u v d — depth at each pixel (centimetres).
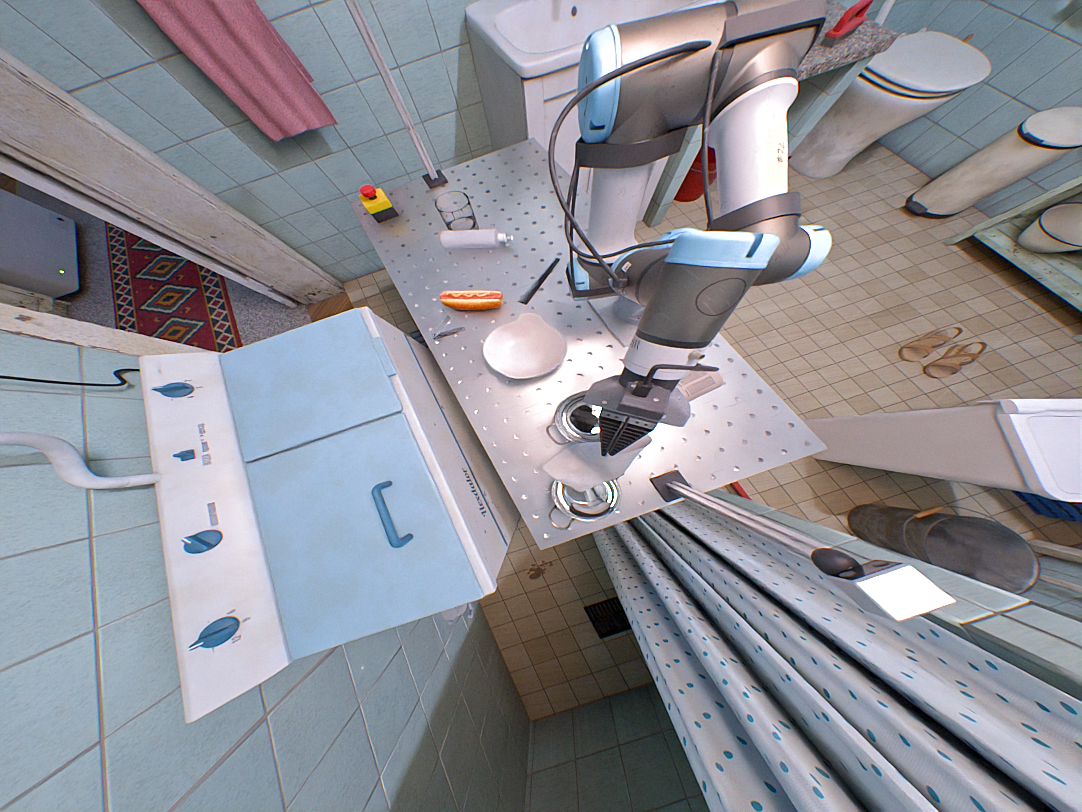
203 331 158.8
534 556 111.6
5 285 154.0
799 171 146.9
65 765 28.3
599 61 20.1
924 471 75.3
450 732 68.1
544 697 99.3
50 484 36.4
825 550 21.2
